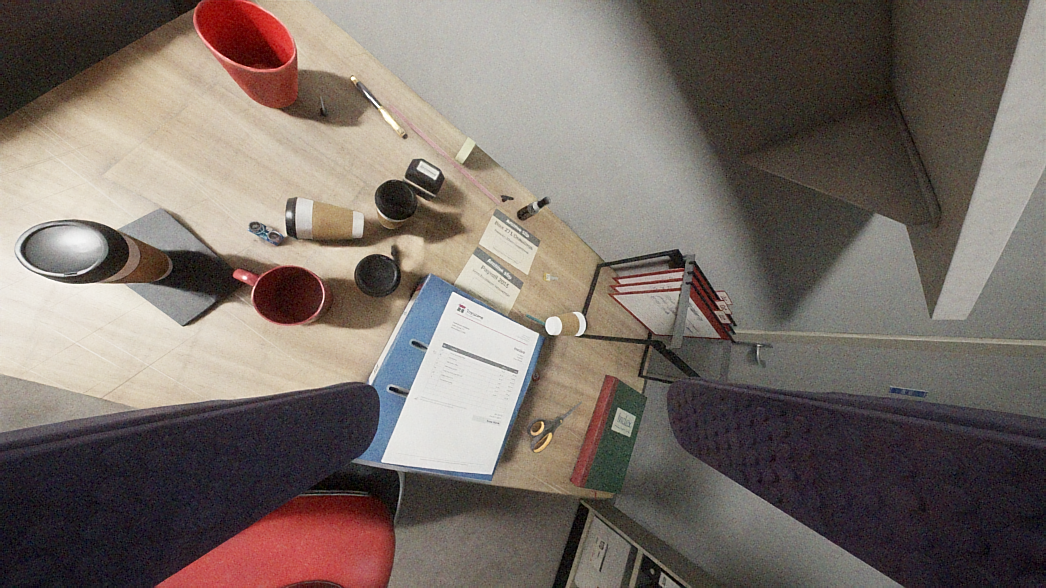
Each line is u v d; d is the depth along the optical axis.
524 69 0.396
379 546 0.341
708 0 0.248
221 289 0.312
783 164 0.314
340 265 0.407
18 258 0.170
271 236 0.343
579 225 0.722
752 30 0.254
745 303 0.710
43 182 0.232
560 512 1.576
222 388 0.310
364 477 0.456
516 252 0.614
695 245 0.597
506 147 0.567
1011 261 0.322
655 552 1.266
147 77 0.282
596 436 0.682
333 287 0.399
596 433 0.685
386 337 0.440
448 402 0.417
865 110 0.262
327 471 0.061
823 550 0.995
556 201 0.670
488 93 0.460
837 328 0.628
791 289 0.581
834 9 0.216
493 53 0.390
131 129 0.273
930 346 0.519
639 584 1.224
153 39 0.285
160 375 0.276
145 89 0.281
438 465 0.397
